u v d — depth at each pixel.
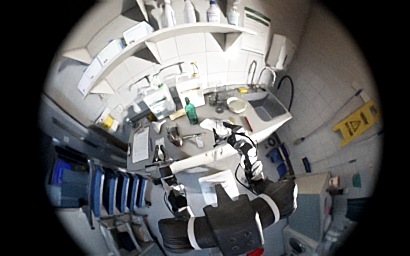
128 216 0.473
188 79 0.448
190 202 0.974
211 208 0.165
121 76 0.247
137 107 0.552
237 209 0.122
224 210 0.136
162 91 0.426
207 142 0.509
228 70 0.580
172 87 0.573
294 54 0.309
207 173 1.215
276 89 0.933
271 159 1.145
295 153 0.928
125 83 0.312
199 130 0.553
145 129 0.579
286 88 0.802
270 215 0.079
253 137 0.715
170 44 0.262
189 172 1.226
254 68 0.584
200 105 0.671
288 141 1.085
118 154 0.671
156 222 0.672
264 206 0.104
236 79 0.688
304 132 0.698
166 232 0.067
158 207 0.865
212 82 0.662
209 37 0.286
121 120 0.537
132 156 0.458
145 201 0.863
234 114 0.610
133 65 0.250
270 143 1.388
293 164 0.973
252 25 0.170
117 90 0.301
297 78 0.517
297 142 0.797
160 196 0.985
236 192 0.679
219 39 0.309
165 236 0.060
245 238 0.050
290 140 1.032
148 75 0.384
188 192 1.061
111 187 0.281
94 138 0.249
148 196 0.948
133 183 0.622
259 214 0.091
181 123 0.588
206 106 0.661
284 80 0.760
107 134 0.509
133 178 0.707
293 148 0.973
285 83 0.774
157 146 0.314
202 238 0.067
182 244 0.053
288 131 1.028
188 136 0.525
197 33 0.243
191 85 0.473
